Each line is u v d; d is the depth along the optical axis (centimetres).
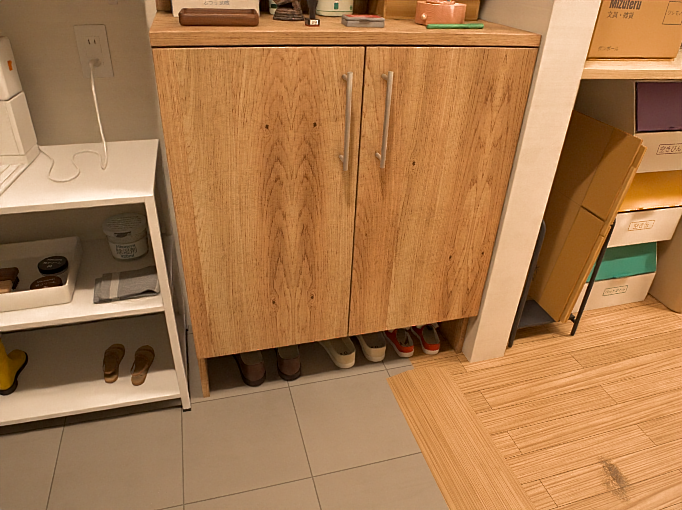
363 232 118.7
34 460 117.8
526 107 113.9
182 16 90.9
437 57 101.3
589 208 148.1
